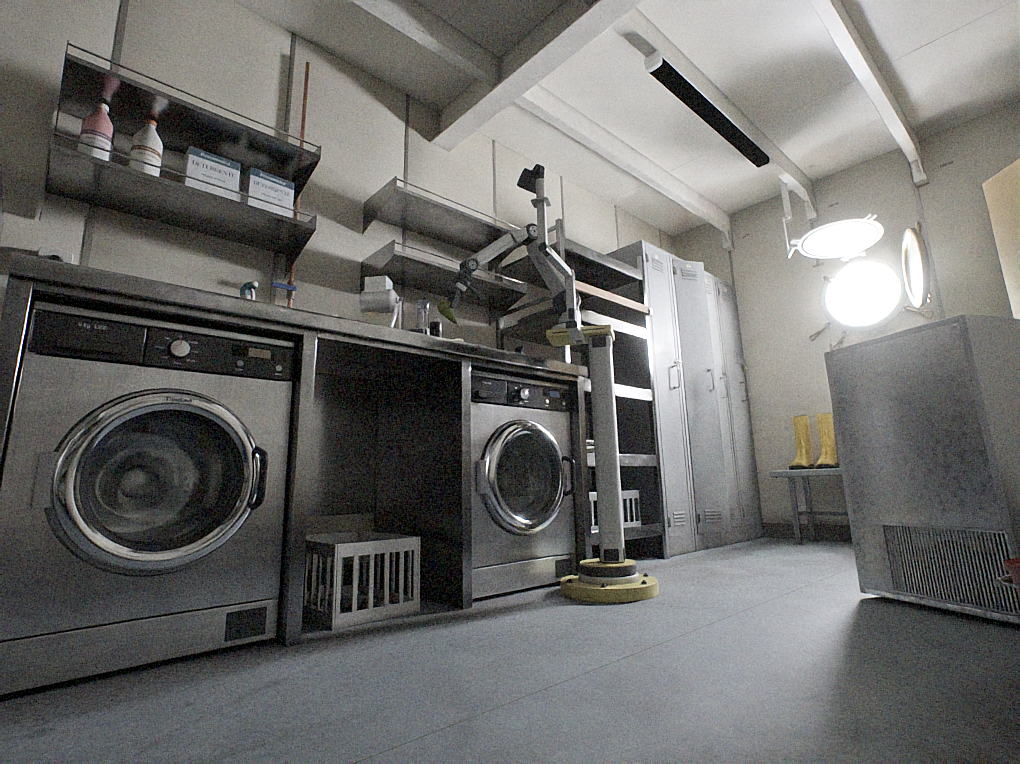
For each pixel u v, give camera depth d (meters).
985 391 1.482
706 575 2.285
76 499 1.160
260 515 1.445
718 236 4.237
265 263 2.157
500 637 1.435
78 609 1.164
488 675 1.148
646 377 3.031
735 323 3.957
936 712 0.921
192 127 1.867
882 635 1.363
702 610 1.672
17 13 1.753
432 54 2.568
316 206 2.355
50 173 1.612
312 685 1.111
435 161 2.876
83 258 1.750
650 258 3.281
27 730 0.940
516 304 3.106
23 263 1.146
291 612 1.407
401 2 2.220
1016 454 1.465
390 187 2.332
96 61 1.878
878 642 1.307
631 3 2.058
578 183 3.717
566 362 2.314
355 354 1.933
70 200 1.756
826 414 3.351
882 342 1.757
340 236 2.409
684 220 4.278
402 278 2.495
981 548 1.468
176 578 1.292
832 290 3.620
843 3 2.346
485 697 1.028
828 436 3.326
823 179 3.700
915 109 3.037
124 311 1.417
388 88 2.745
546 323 2.766
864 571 1.778
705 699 0.992
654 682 1.083
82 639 1.161
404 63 2.618
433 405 2.049
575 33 2.191
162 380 1.345
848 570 2.307
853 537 1.822
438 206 2.444
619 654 1.266
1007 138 3.003
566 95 2.864
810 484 3.512
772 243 3.908
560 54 2.297
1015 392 1.519
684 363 3.322
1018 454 1.467
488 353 2.011
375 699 1.031
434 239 2.777
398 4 2.207
